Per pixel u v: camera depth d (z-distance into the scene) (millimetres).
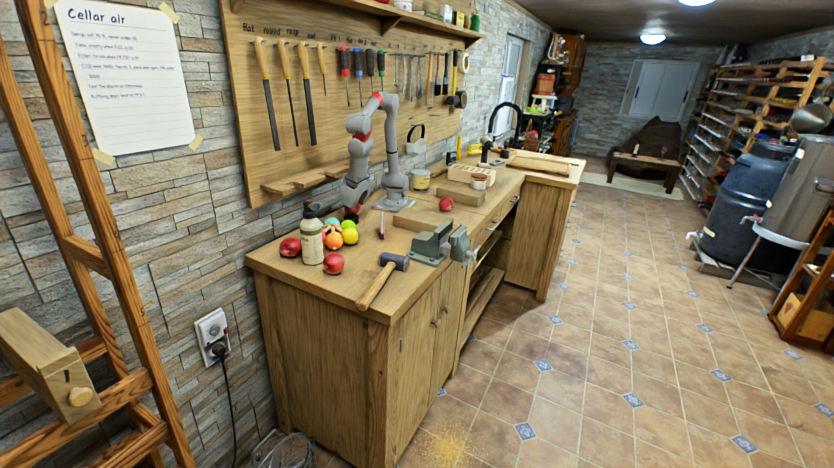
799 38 3679
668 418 1690
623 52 6190
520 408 1696
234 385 1268
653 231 3748
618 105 6493
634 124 6474
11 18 609
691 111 6028
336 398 1238
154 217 893
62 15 662
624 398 1782
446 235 1179
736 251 2828
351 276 1071
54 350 606
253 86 1011
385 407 1094
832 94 2866
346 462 1421
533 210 2308
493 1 2627
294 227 1347
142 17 771
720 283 2855
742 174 2767
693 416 1708
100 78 733
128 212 841
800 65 2940
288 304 1177
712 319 2416
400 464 1426
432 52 1814
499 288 2618
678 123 5838
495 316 2321
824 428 1676
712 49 5644
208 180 1001
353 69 1374
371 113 1213
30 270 711
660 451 1538
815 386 1920
